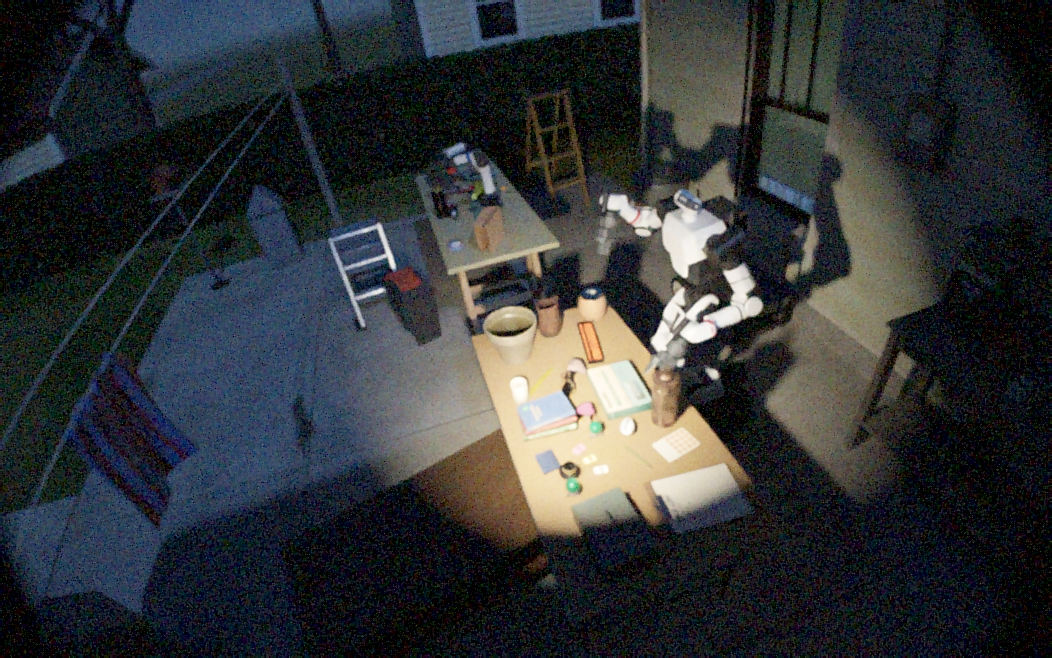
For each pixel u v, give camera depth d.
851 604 1.943
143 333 4.554
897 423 2.376
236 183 6.573
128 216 6.322
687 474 1.746
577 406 2.083
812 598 1.997
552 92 4.916
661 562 1.512
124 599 2.364
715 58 3.427
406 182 6.795
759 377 3.071
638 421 1.974
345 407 3.368
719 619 2.001
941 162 2.048
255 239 6.015
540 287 3.706
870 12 2.137
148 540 2.664
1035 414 1.542
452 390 3.359
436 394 3.349
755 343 3.323
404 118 6.745
